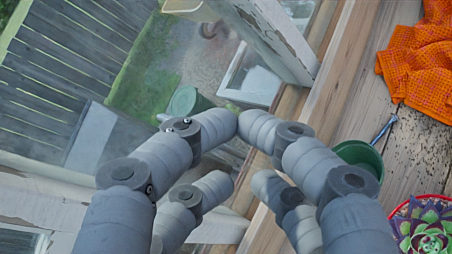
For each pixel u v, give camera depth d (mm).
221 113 123
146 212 76
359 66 576
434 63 451
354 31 512
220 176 143
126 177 81
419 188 434
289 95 598
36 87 2469
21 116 2430
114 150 783
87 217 68
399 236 345
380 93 530
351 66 542
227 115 123
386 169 480
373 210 73
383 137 501
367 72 561
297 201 128
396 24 551
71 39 2588
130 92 2855
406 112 488
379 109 522
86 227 65
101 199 73
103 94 3012
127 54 3080
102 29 2788
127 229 66
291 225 120
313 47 601
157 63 2755
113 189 76
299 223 118
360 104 549
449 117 433
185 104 1893
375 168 488
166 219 115
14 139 2430
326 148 101
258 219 456
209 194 134
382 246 61
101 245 60
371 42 575
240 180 599
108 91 3045
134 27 3040
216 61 2242
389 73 516
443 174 416
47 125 2645
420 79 455
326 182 85
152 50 2901
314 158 96
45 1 2294
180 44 2632
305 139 104
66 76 2661
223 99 2056
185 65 2467
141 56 2999
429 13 483
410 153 462
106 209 70
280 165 113
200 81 2272
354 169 89
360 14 515
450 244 287
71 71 2684
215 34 2333
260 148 119
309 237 111
